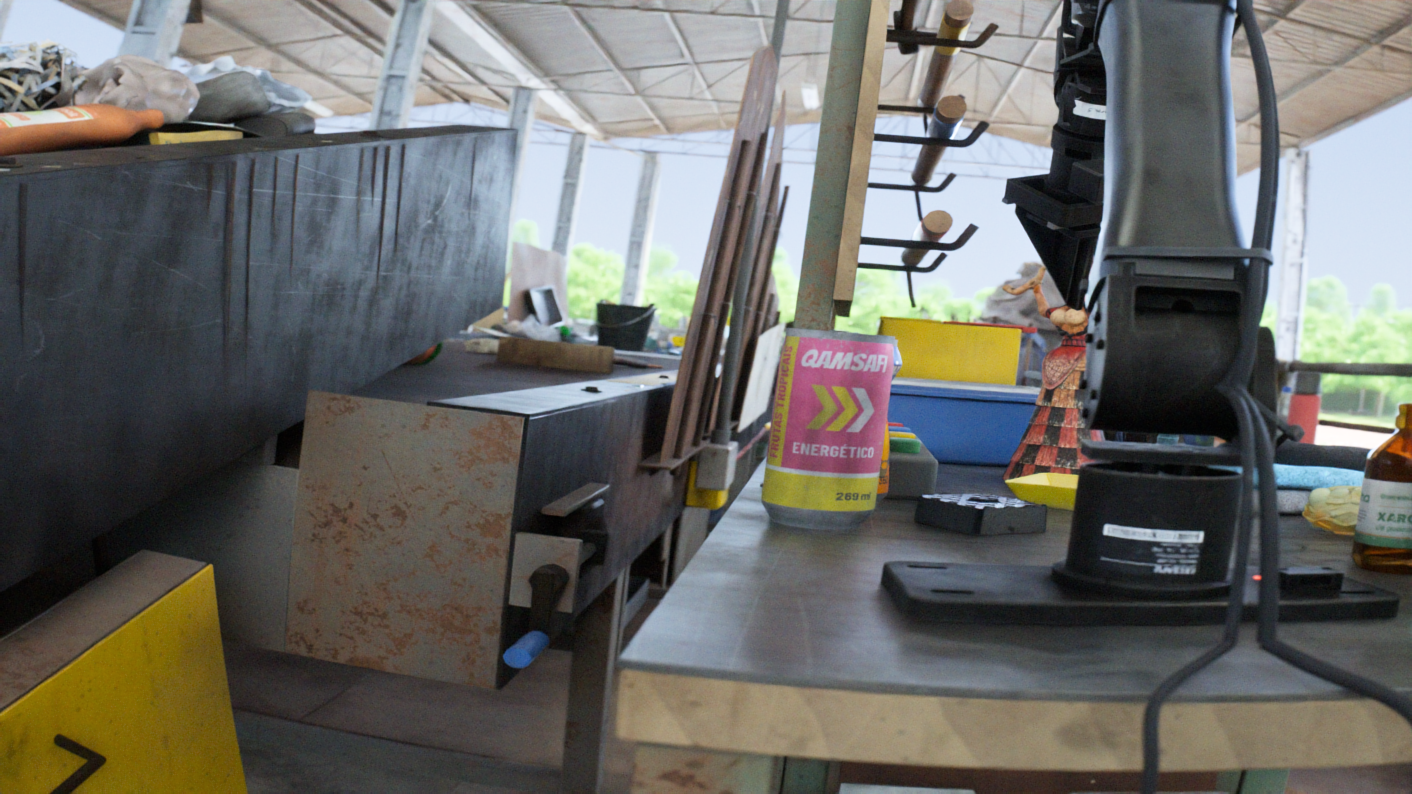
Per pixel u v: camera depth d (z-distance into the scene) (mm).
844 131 1056
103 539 786
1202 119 508
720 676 305
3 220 598
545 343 2769
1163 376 437
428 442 991
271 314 964
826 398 593
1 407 599
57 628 653
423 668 945
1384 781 1865
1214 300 463
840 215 1039
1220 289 455
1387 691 287
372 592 961
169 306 796
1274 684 309
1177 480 411
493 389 1709
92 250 694
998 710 302
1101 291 479
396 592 961
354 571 965
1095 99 840
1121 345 443
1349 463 730
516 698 2199
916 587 406
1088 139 857
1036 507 618
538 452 1037
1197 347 440
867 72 1036
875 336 606
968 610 387
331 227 1075
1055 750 299
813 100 16553
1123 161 502
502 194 1619
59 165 679
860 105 1030
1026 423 996
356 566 966
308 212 1022
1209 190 487
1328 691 300
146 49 10879
